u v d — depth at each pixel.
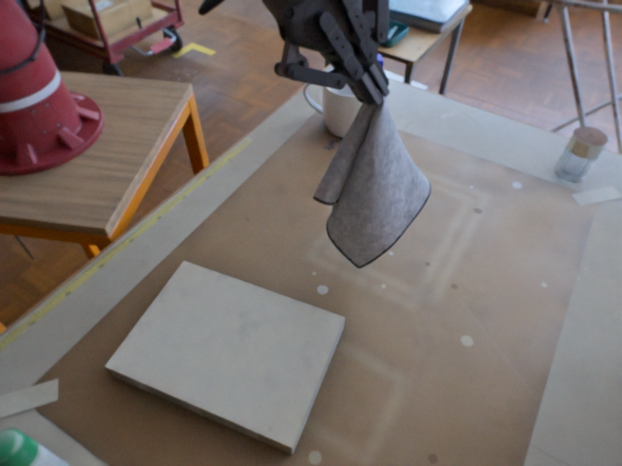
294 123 0.788
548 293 0.564
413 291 0.565
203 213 0.650
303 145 0.749
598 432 0.459
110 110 0.780
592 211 0.654
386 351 0.513
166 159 1.889
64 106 0.696
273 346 0.491
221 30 2.612
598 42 2.530
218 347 0.490
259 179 0.695
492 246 0.612
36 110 0.658
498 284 0.572
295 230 0.629
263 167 0.713
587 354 0.513
